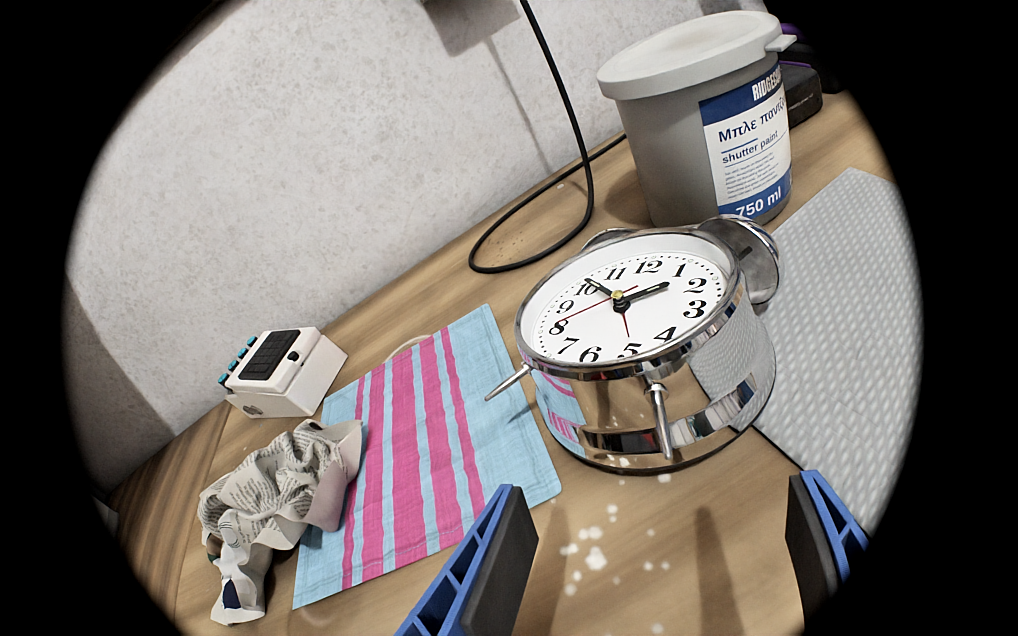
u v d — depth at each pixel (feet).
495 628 0.204
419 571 0.614
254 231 1.292
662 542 0.473
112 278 1.210
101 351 1.331
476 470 0.697
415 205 1.405
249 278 1.376
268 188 1.231
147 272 1.245
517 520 0.256
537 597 0.501
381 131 1.237
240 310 1.431
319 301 1.505
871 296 0.518
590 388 0.459
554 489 0.598
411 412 0.900
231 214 1.238
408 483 0.755
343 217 1.357
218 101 1.045
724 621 0.378
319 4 0.984
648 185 0.813
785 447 0.458
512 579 0.234
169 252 1.236
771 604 0.364
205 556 0.919
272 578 0.755
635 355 0.418
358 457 0.843
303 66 1.068
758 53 0.514
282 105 1.110
